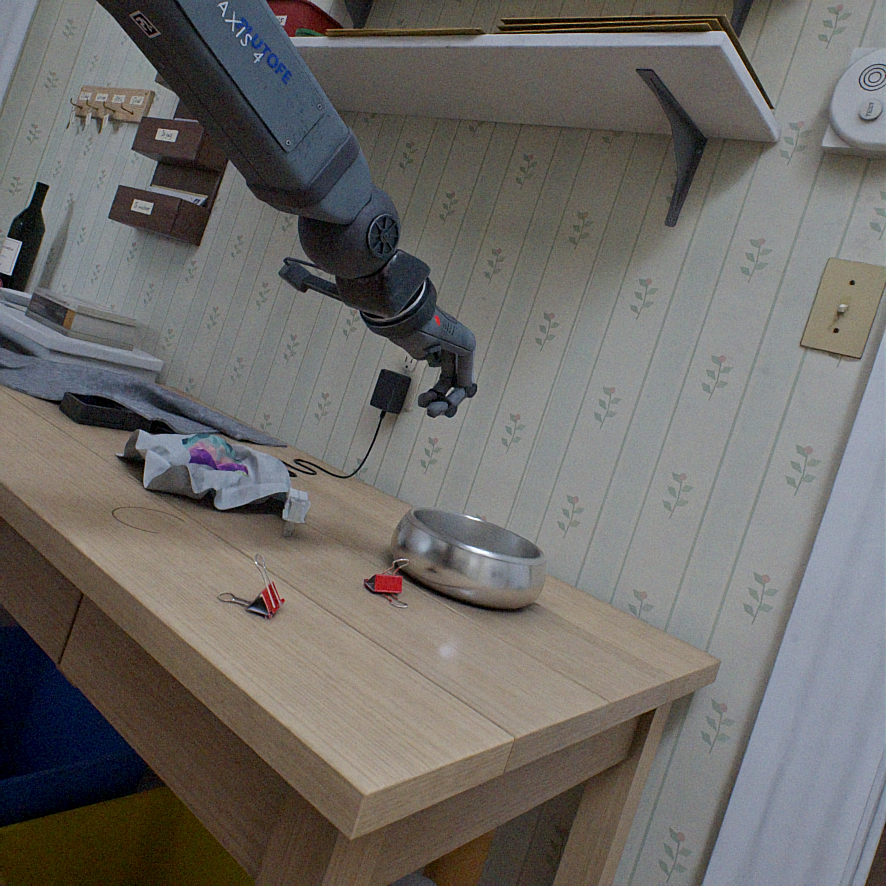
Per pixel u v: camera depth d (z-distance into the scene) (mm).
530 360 1145
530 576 797
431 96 1249
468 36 1015
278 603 606
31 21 2121
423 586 794
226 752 529
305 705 475
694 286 1023
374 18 1509
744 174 1015
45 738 1317
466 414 1191
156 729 575
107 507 718
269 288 1525
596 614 905
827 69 980
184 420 1245
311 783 427
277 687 485
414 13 1445
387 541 925
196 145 1632
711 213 1030
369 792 407
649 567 981
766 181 996
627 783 843
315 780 426
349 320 1379
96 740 1248
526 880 990
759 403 945
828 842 798
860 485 849
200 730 548
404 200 1361
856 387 887
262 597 615
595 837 851
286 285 1498
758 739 853
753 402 949
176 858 1097
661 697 748
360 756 438
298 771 434
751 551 916
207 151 1649
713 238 1021
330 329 1402
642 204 1091
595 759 776
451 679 585
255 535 780
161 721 574
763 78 1027
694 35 824
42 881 997
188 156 1642
